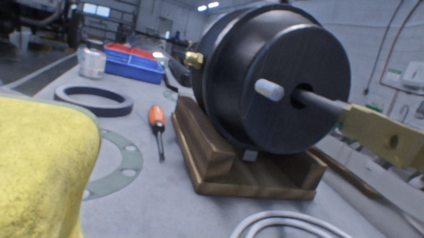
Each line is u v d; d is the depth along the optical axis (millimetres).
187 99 495
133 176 293
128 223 222
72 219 125
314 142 320
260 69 258
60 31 6283
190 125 388
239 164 371
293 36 254
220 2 12900
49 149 84
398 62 3514
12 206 58
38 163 75
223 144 307
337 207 363
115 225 214
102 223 212
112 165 304
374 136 174
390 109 3575
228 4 11642
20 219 60
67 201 100
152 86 814
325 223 299
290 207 328
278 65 262
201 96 408
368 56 4105
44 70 3946
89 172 125
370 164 471
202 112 430
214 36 376
